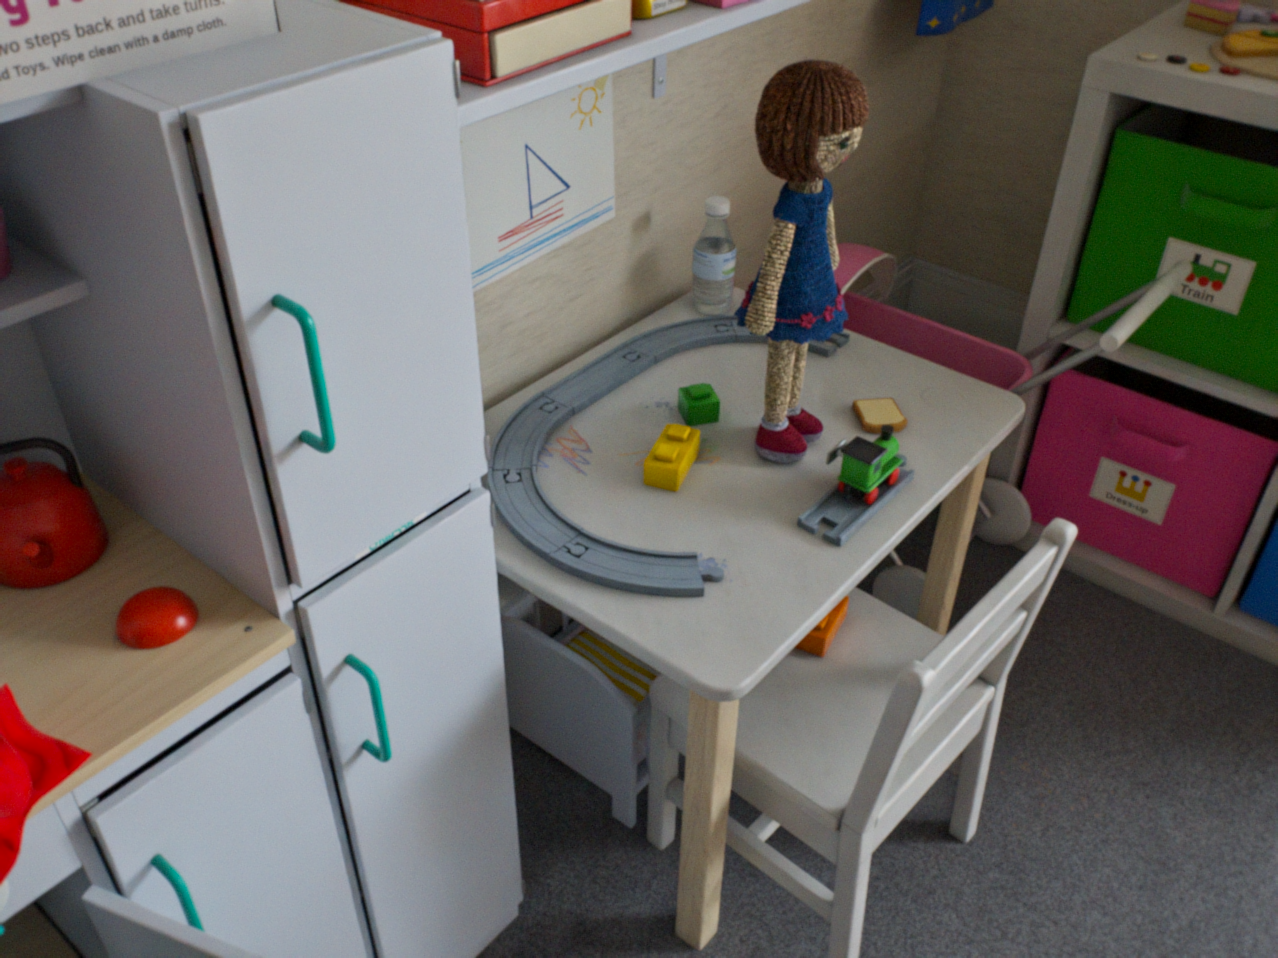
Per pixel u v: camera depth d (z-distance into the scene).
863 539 1.153
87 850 0.766
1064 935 1.309
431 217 0.764
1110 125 1.488
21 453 0.912
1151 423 1.639
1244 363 1.514
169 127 0.608
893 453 1.192
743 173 1.626
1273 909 1.339
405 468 0.843
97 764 0.724
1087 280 1.603
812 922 1.317
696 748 1.096
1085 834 1.418
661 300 1.591
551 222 1.341
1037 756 1.514
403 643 0.925
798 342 1.133
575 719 1.373
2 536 0.816
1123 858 1.391
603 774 1.393
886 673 1.264
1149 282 1.547
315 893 0.967
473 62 0.903
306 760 0.887
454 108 0.741
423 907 1.117
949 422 1.323
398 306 0.772
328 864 0.965
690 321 1.481
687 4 1.113
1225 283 1.481
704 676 1.001
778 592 1.088
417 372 0.812
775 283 1.090
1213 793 1.471
